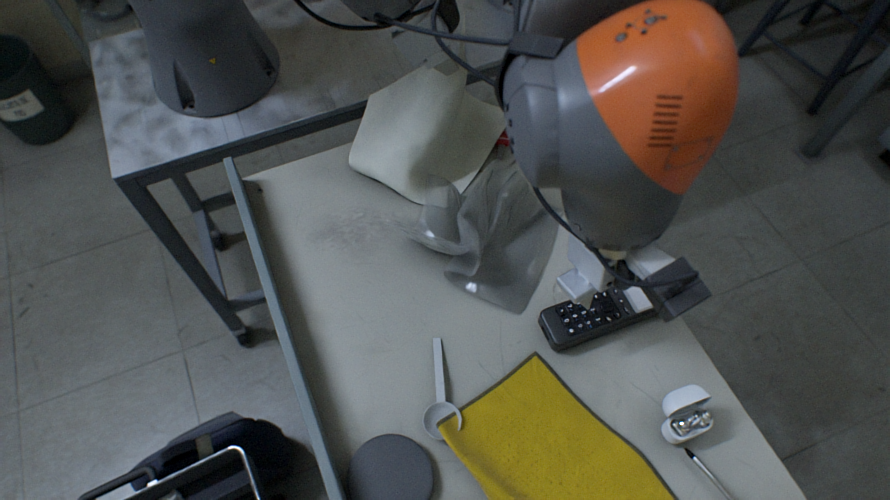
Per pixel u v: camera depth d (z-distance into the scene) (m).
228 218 1.882
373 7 0.579
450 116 0.740
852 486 1.456
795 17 2.310
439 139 0.751
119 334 1.690
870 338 1.646
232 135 1.042
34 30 2.008
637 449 0.613
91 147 2.039
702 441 0.622
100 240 1.849
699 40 0.376
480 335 0.686
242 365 1.638
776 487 0.598
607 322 0.662
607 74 0.397
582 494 0.594
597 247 0.525
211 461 1.005
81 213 1.902
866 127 2.026
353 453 0.622
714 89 0.380
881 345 1.636
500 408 0.638
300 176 0.805
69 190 1.949
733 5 2.351
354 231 0.759
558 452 0.615
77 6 1.954
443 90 0.726
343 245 0.749
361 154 0.782
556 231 0.754
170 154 1.023
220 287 1.529
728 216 1.854
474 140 0.828
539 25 0.478
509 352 0.675
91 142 2.050
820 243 1.800
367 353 0.677
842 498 1.443
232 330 1.587
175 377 1.623
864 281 1.734
